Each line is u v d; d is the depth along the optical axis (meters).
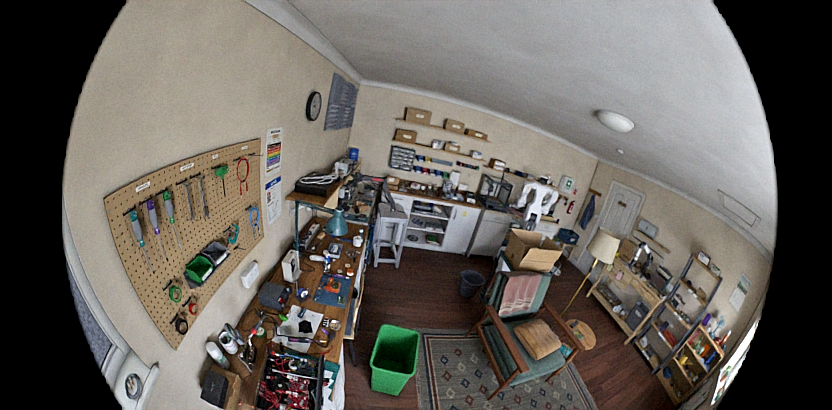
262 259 1.184
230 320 0.777
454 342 1.946
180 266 0.447
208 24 0.305
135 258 0.225
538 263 1.997
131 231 0.216
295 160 1.515
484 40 0.893
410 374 1.121
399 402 1.262
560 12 0.427
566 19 0.449
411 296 2.481
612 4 0.245
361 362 1.540
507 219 3.342
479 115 3.265
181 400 0.220
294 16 0.751
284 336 0.889
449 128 3.135
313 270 1.469
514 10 0.536
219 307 0.697
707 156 0.474
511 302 1.706
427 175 3.585
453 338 1.994
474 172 3.628
